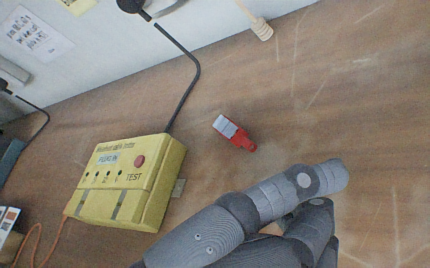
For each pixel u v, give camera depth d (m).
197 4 0.543
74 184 0.697
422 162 0.289
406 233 0.271
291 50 0.464
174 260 0.133
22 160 0.991
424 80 0.322
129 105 0.710
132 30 0.644
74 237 0.598
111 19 0.634
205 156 0.474
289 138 0.393
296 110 0.406
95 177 0.549
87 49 0.743
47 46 0.777
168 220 0.460
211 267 0.132
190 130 0.527
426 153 0.290
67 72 0.858
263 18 0.529
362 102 0.354
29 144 1.021
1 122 1.376
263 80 0.471
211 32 0.588
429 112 0.305
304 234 0.157
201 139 0.498
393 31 0.371
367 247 0.285
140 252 0.466
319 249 0.159
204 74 0.578
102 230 0.552
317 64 0.420
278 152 0.393
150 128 0.609
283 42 0.483
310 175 0.172
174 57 0.678
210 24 0.572
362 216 0.299
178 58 0.668
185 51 0.557
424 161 0.288
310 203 0.186
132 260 0.469
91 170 0.570
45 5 0.653
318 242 0.159
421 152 0.293
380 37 0.378
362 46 0.389
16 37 0.780
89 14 0.640
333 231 0.185
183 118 0.556
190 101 0.567
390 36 0.370
